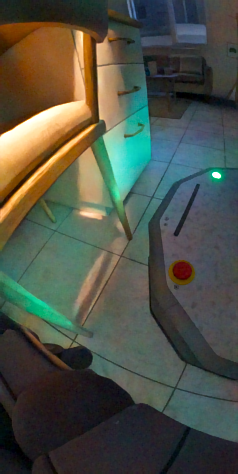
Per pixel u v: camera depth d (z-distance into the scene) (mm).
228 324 211
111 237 673
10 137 209
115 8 1436
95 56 198
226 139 1097
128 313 487
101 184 593
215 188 396
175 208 373
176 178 843
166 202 389
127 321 472
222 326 212
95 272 590
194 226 335
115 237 670
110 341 441
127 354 411
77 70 293
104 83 355
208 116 1489
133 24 307
